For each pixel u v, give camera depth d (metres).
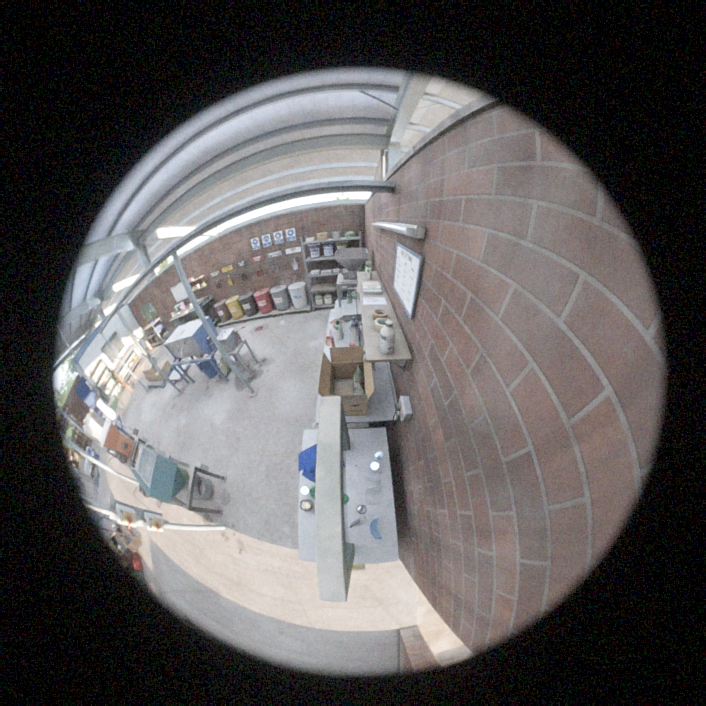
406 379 1.000
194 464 1.504
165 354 3.264
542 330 0.163
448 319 0.476
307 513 0.820
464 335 0.401
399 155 1.578
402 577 0.848
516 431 0.222
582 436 0.083
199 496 1.180
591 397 0.077
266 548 1.009
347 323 2.041
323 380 1.112
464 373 0.414
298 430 2.015
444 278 0.455
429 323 0.622
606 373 0.054
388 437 1.684
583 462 0.069
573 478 0.076
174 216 1.941
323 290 3.511
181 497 1.105
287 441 1.912
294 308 3.857
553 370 0.148
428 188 0.355
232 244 2.576
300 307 3.793
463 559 0.242
